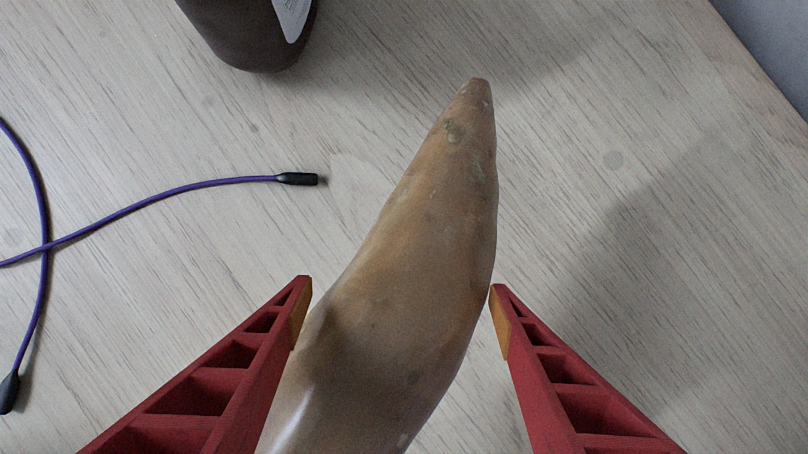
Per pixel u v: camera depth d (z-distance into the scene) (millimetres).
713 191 297
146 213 293
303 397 134
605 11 303
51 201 292
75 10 299
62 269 290
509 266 293
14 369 280
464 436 287
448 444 286
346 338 136
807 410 290
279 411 135
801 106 320
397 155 296
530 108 299
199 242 292
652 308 292
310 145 296
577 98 299
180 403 100
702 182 297
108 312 289
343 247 293
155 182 294
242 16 212
